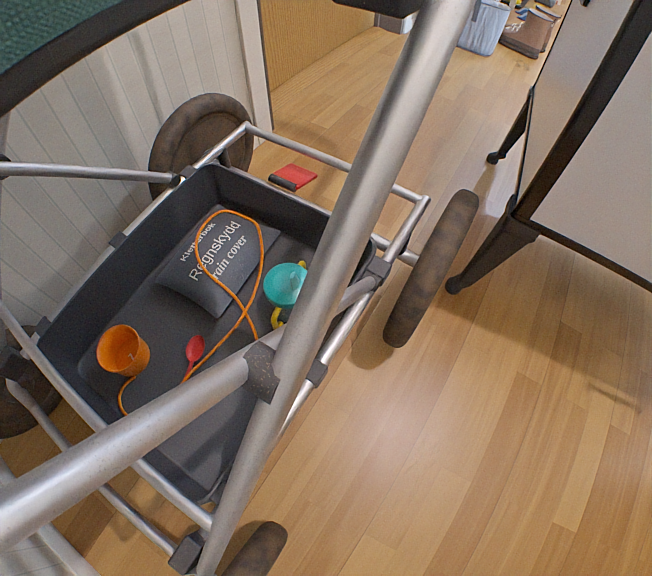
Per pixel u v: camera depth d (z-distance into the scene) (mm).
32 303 534
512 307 734
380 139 140
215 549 273
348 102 1063
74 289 478
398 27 1332
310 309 171
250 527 524
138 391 509
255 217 670
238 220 614
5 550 62
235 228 598
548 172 412
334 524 532
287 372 185
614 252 452
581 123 334
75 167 384
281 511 540
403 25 1333
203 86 661
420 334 700
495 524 529
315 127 993
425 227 826
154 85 555
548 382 654
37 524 74
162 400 139
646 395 635
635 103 279
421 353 681
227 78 707
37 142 413
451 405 634
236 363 186
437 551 510
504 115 1083
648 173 331
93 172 412
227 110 654
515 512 537
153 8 73
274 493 554
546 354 683
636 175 343
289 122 1003
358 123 1009
